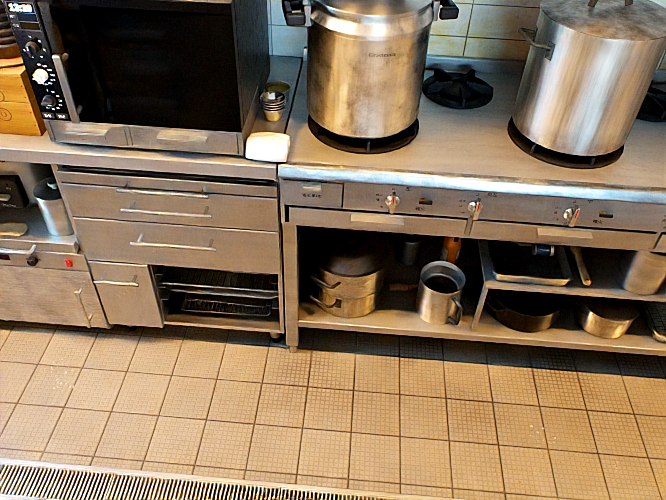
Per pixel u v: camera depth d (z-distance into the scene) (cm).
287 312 190.1
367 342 210.1
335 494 170.9
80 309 196.2
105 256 177.6
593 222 155.0
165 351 204.7
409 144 157.4
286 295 184.6
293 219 162.5
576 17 134.7
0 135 154.8
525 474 176.5
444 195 152.8
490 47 184.8
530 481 175.0
